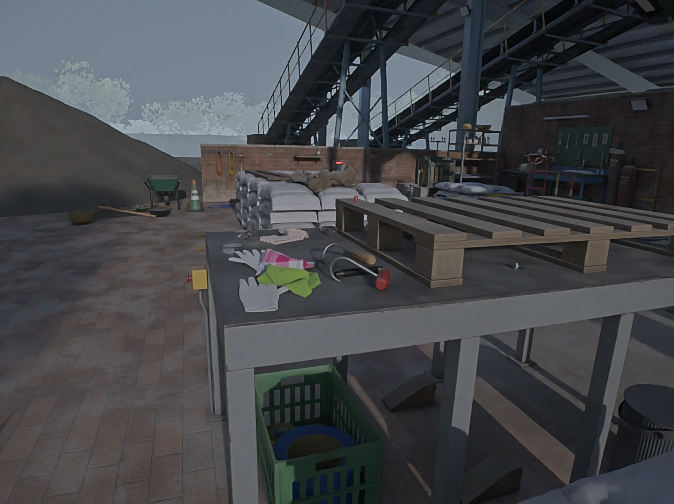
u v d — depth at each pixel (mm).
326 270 1266
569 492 888
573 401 2105
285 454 1481
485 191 7949
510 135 11096
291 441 1549
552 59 11411
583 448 1407
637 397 1531
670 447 1366
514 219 1381
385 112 10678
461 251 1133
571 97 25525
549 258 1429
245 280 1152
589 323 3102
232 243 1496
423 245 1155
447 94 13826
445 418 1160
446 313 1037
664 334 2923
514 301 1101
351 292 1078
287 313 931
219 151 8861
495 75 12341
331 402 1872
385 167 10287
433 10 8977
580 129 9015
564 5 10029
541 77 11923
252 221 5400
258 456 1654
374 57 11133
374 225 1454
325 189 4232
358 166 10058
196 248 4912
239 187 6723
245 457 949
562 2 9988
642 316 3255
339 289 1099
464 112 11060
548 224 1302
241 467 952
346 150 9871
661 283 1288
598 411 1347
